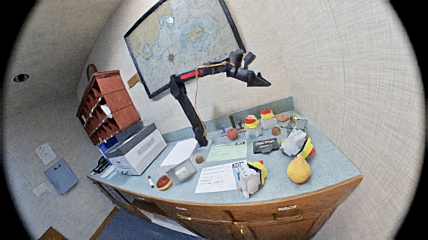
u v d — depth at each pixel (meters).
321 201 0.245
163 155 0.833
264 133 0.579
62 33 0.373
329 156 0.272
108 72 0.737
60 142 0.940
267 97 0.692
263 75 0.639
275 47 0.546
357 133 0.180
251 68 0.639
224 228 0.484
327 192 0.199
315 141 0.360
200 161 0.565
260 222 0.365
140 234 0.988
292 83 0.571
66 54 0.573
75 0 0.255
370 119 0.131
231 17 0.502
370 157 0.135
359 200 0.154
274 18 0.429
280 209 0.293
